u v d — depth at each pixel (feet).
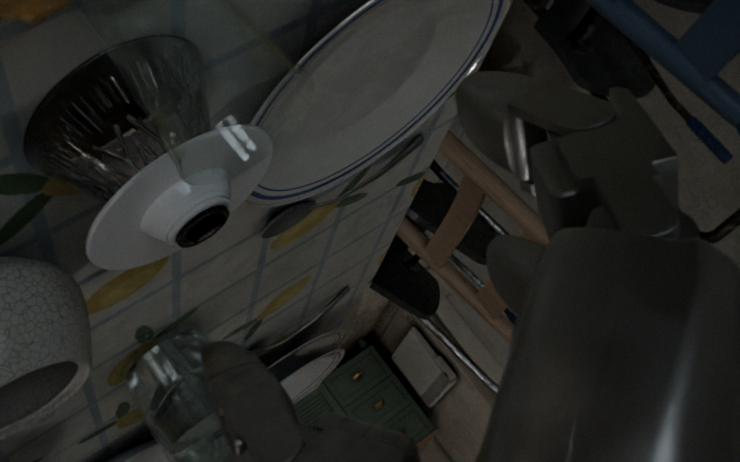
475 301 5.297
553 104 0.707
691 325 0.477
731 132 7.110
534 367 0.490
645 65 4.884
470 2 2.181
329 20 1.909
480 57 2.464
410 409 19.810
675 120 7.524
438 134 3.055
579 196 0.626
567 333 0.495
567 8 5.339
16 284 1.707
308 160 2.366
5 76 1.389
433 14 2.167
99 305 2.369
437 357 18.241
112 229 1.501
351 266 3.773
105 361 2.759
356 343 20.784
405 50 2.236
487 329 11.166
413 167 3.182
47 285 1.758
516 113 0.722
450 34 2.301
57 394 1.918
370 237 3.587
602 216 0.591
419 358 18.842
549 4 8.062
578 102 0.700
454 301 18.560
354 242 3.493
